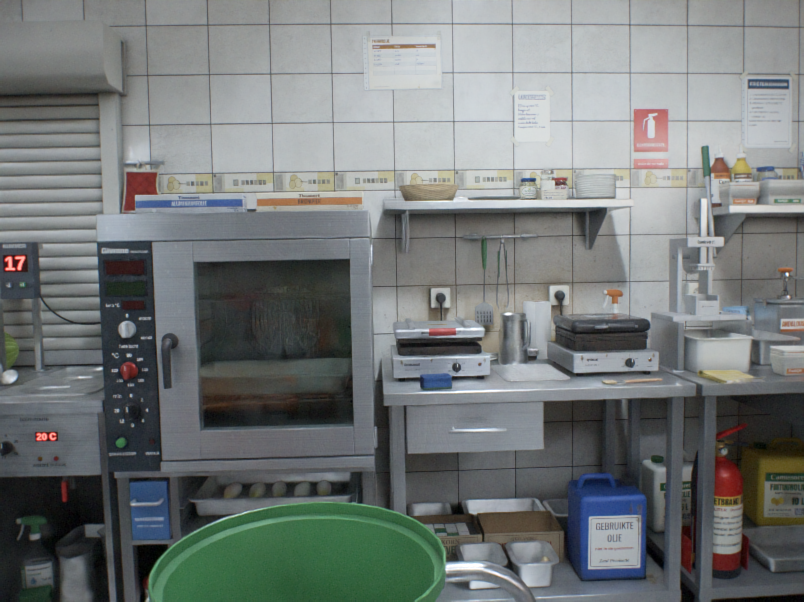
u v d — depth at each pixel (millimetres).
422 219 2660
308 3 2580
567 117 2659
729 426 2783
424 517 2456
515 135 2653
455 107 2636
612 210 2632
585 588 2120
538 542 2253
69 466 1947
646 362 2175
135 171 2525
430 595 547
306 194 1875
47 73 2347
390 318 2682
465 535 2279
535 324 2557
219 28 2570
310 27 2587
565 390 1999
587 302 2716
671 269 2419
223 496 2103
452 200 2492
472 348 2189
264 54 2586
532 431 2021
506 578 820
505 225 2678
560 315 2395
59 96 2519
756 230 2729
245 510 2008
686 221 2714
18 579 2160
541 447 2026
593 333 2208
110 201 2533
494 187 2665
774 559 2153
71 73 2352
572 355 2172
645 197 2697
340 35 2594
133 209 2529
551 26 2631
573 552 2247
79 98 2522
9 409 1923
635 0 2640
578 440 2755
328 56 2598
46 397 1986
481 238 2616
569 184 2679
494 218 2674
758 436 2792
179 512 1933
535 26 2628
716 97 2683
